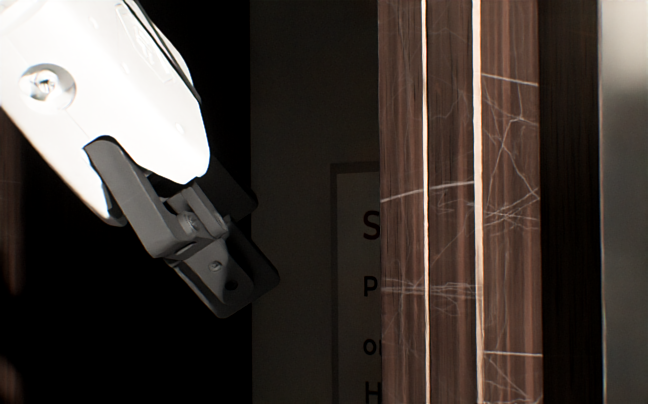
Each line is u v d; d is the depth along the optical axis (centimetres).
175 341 128.2
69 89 66.6
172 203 77.9
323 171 129.9
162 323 127.3
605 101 52.1
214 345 131.3
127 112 66.4
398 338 55.7
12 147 117.3
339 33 129.1
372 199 126.0
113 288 123.8
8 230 116.9
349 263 127.2
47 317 119.2
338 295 127.8
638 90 51.4
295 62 131.9
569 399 57.2
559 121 57.3
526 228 55.6
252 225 134.4
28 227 118.2
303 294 130.9
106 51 65.6
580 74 58.3
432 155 54.9
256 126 134.3
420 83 55.3
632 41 51.5
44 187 119.3
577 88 58.1
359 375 126.4
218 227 71.0
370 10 127.3
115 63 65.8
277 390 132.3
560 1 57.5
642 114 51.3
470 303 53.9
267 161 133.5
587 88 58.6
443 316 54.5
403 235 55.6
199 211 70.7
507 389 54.6
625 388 51.4
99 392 122.5
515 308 55.1
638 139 51.3
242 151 134.2
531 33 56.2
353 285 126.9
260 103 134.1
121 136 66.8
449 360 54.3
